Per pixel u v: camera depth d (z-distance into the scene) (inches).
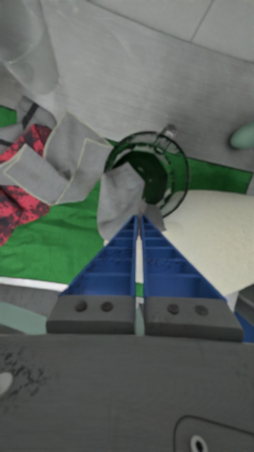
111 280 3.80
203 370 2.13
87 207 21.02
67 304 3.09
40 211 20.03
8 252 20.82
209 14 17.49
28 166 18.76
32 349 2.39
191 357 2.24
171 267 4.24
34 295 45.81
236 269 13.12
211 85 20.76
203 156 21.66
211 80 20.70
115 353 2.29
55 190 19.33
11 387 2.07
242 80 21.03
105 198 11.56
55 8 18.54
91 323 2.82
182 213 13.97
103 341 2.43
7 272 21.09
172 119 20.78
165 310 2.91
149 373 2.10
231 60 20.66
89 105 19.75
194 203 14.28
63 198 19.39
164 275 3.71
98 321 2.80
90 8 18.80
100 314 2.89
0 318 55.72
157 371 2.12
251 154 22.20
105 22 19.05
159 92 20.29
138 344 2.38
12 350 2.41
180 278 3.67
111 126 20.22
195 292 3.77
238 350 2.31
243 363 2.19
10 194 19.57
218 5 16.74
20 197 19.64
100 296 3.21
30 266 21.25
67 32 18.83
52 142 18.97
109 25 19.11
